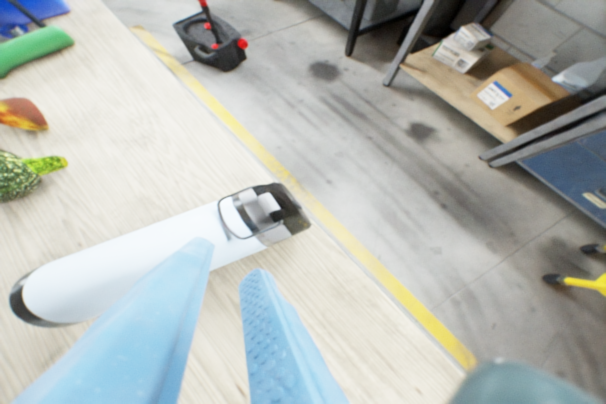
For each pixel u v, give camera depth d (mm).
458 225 1079
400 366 218
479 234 1068
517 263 1030
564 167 924
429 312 952
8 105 258
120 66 327
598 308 978
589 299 989
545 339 933
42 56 323
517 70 953
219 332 222
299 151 1183
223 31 1237
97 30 349
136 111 303
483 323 945
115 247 172
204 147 288
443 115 1288
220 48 1180
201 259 72
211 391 207
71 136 288
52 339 216
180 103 309
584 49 1030
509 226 1086
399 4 1332
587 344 932
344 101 1298
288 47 1421
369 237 1047
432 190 1134
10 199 231
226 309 229
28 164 237
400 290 976
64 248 243
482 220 1091
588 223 1103
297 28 1479
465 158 1200
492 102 1037
